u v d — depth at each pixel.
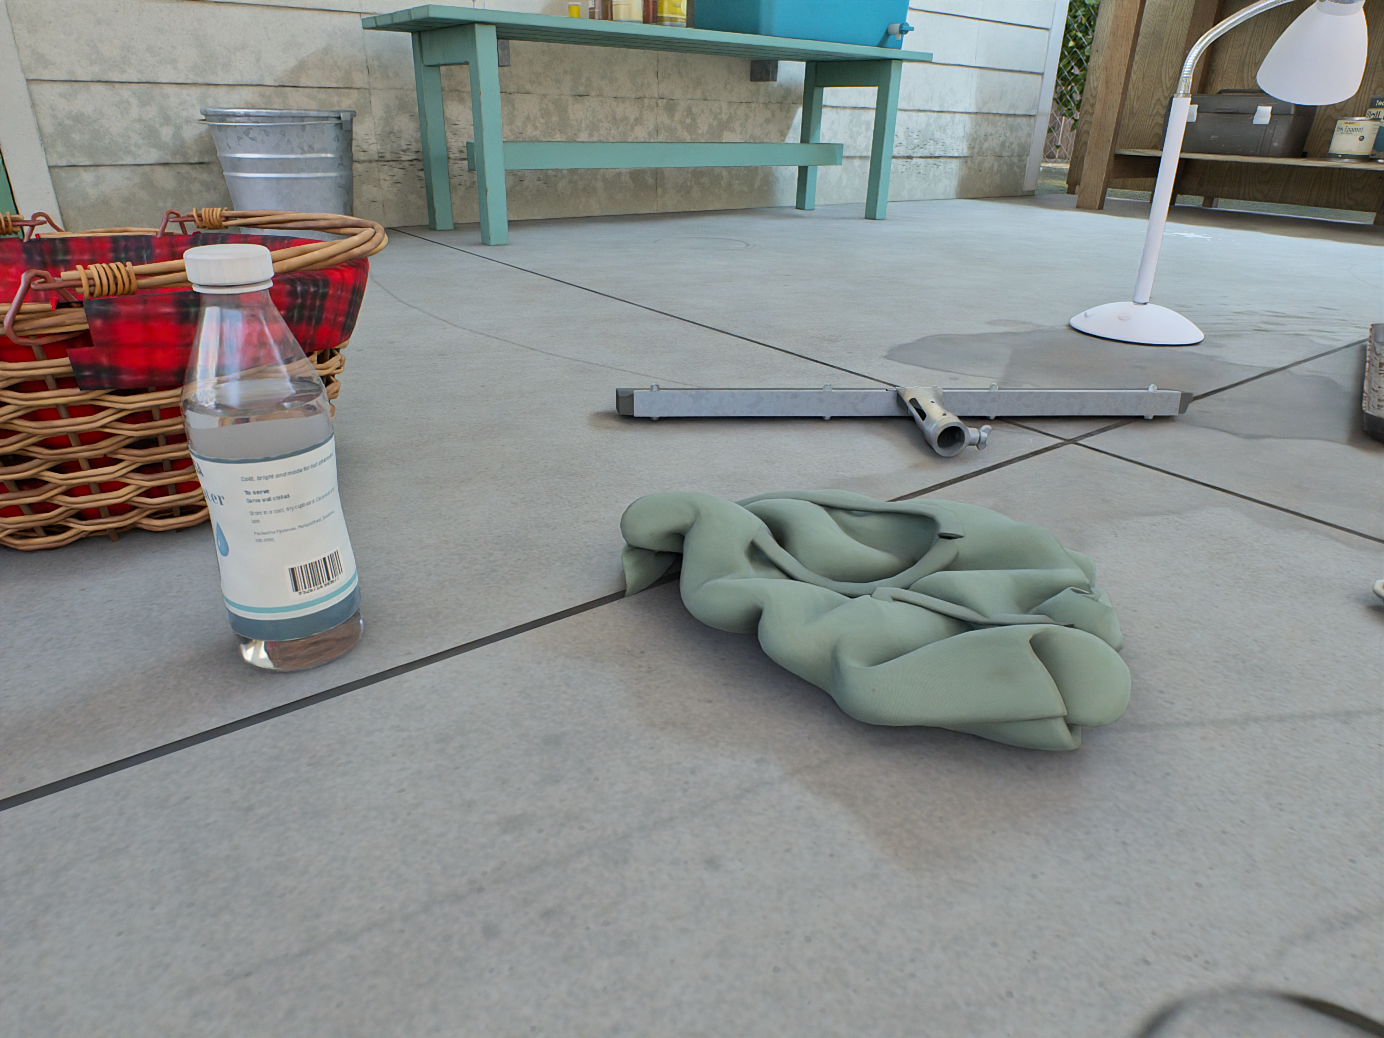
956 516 0.491
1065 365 1.032
